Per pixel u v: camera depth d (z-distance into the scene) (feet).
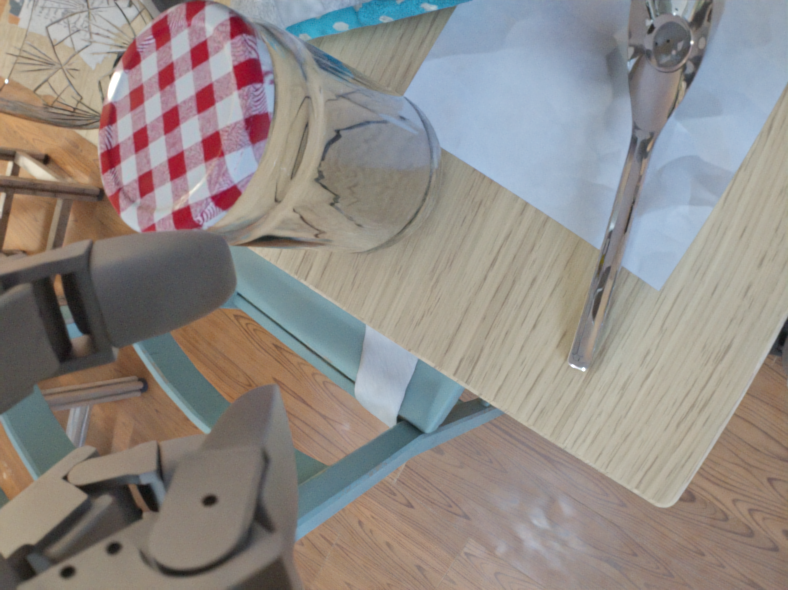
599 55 0.862
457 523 3.681
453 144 0.981
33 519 0.389
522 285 0.933
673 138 0.816
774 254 0.753
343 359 2.281
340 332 2.284
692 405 0.812
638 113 0.812
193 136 0.594
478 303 0.968
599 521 3.257
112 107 0.662
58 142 5.770
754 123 0.757
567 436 0.902
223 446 0.318
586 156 0.879
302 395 4.225
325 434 4.140
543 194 0.913
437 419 2.108
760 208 0.761
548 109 0.904
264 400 0.365
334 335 2.297
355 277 1.076
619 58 0.848
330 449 4.123
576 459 3.325
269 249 1.169
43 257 0.384
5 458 6.631
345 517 4.081
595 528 3.268
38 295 0.374
